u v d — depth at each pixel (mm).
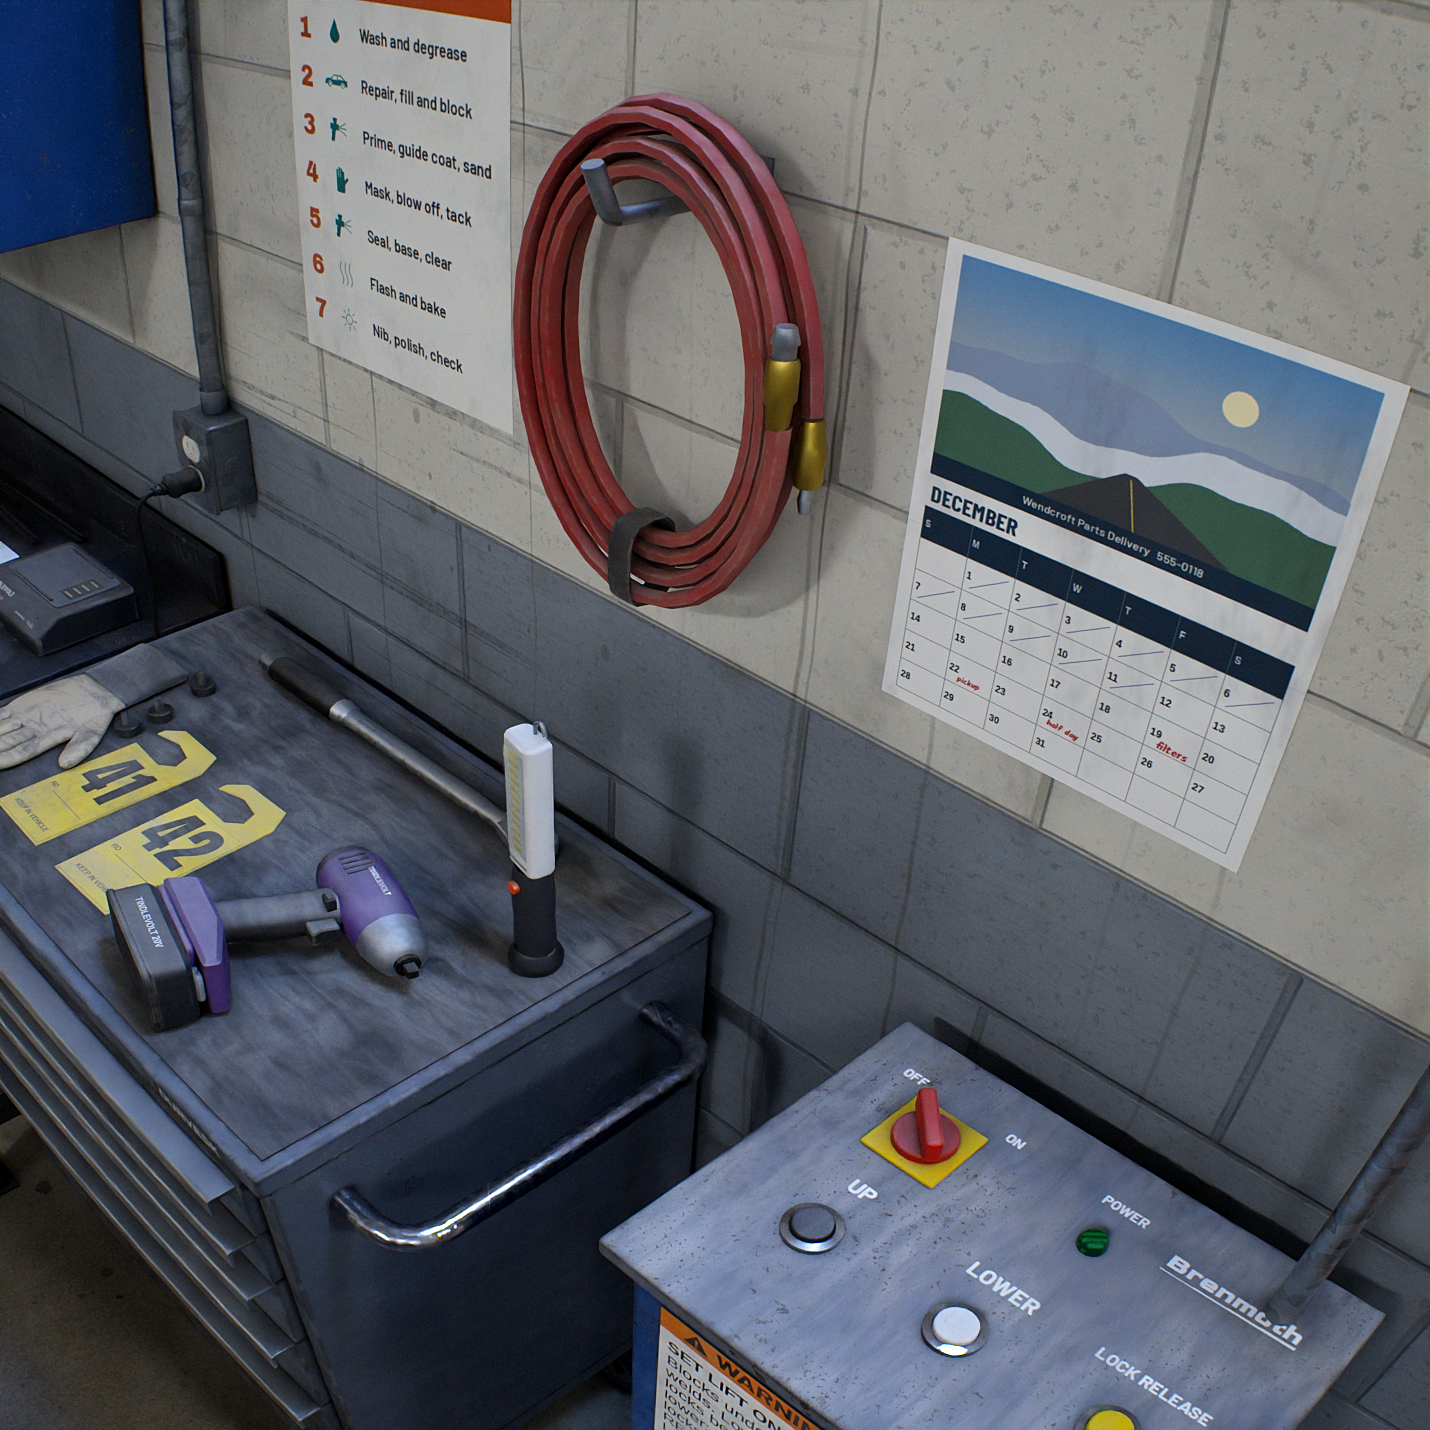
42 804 1374
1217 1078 998
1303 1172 977
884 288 902
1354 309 701
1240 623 832
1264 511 789
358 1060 1141
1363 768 815
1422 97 624
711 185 868
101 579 1718
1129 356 805
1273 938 912
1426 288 669
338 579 1565
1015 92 775
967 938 1118
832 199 897
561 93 1015
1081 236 791
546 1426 1778
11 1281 1883
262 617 1676
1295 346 732
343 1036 1161
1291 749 844
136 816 1371
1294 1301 891
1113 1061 1065
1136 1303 929
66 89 1349
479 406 1250
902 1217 987
